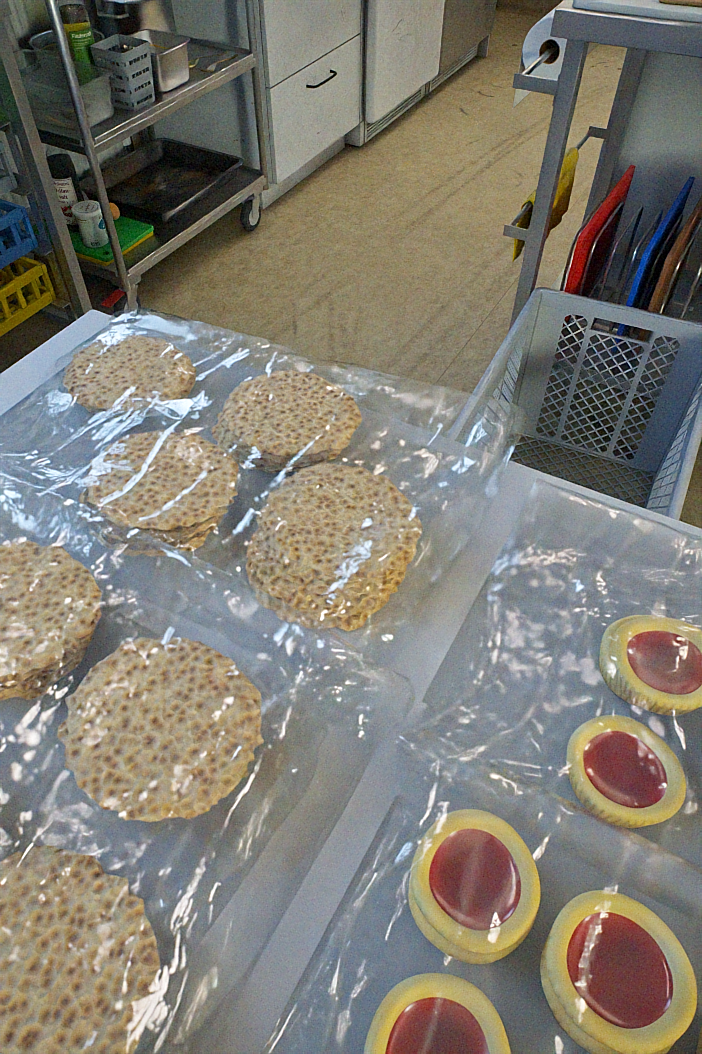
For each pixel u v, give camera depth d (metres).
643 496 1.750
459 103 3.329
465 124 3.180
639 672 0.374
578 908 0.299
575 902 0.300
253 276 2.409
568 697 0.398
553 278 2.381
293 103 2.517
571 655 0.415
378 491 0.450
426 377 2.056
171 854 0.347
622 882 0.338
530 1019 0.305
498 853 0.317
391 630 0.426
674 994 0.283
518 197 2.744
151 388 0.532
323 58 2.574
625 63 1.807
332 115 2.753
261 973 0.316
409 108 3.300
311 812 0.359
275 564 0.430
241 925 0.327
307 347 2.153
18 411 0.557
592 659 0.413
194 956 0.320
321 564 0.413
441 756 0.377
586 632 0.424
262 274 2.417
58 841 0.352
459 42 3.327
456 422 1.329
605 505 0.489
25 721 0.392
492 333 2.189
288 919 0.329
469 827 0.322
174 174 2.517
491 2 3.467
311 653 0.417
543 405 1.812
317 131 2.705
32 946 0.296
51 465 0.519
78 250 2.151
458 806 0.360
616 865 0.342
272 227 2.619
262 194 2.669
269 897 0.334
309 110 2.614
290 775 0.371
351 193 2.782
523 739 0.382
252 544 0.454
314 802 0.362
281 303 2.305
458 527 0.477
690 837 0.350
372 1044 0.270
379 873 0.341
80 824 0.357
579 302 1.587
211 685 0.359
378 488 0.451
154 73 2.014
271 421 0.500
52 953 0.293
